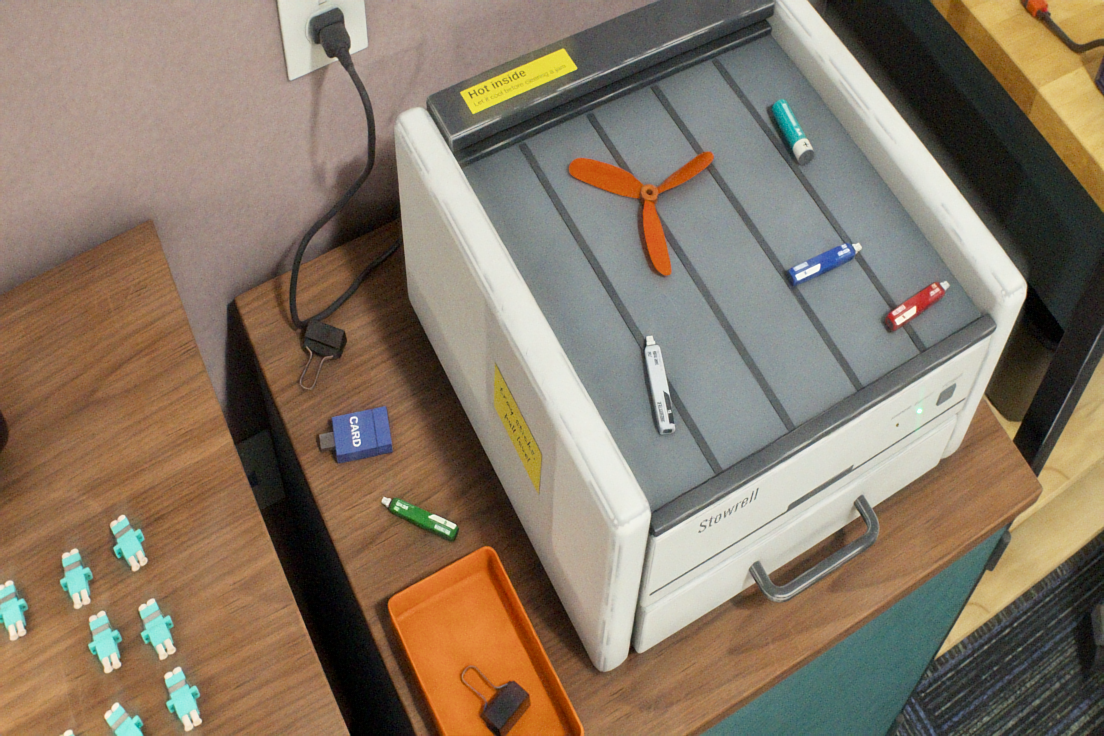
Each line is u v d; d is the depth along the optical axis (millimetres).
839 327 869
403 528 976
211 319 1110
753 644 933
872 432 864
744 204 922
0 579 811
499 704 887
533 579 957
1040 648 1602
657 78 977
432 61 1043
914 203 911
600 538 785
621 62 946
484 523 980
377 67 1015
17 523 833
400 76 1035
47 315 921
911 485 1002
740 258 897
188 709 763
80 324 917
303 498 1145
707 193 926
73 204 936
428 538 972
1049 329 1320
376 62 1010
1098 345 964
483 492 993
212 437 871
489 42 1062
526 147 943
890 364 854
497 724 879
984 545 1055
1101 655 1535
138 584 814
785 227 912
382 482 996
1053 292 992
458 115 915
